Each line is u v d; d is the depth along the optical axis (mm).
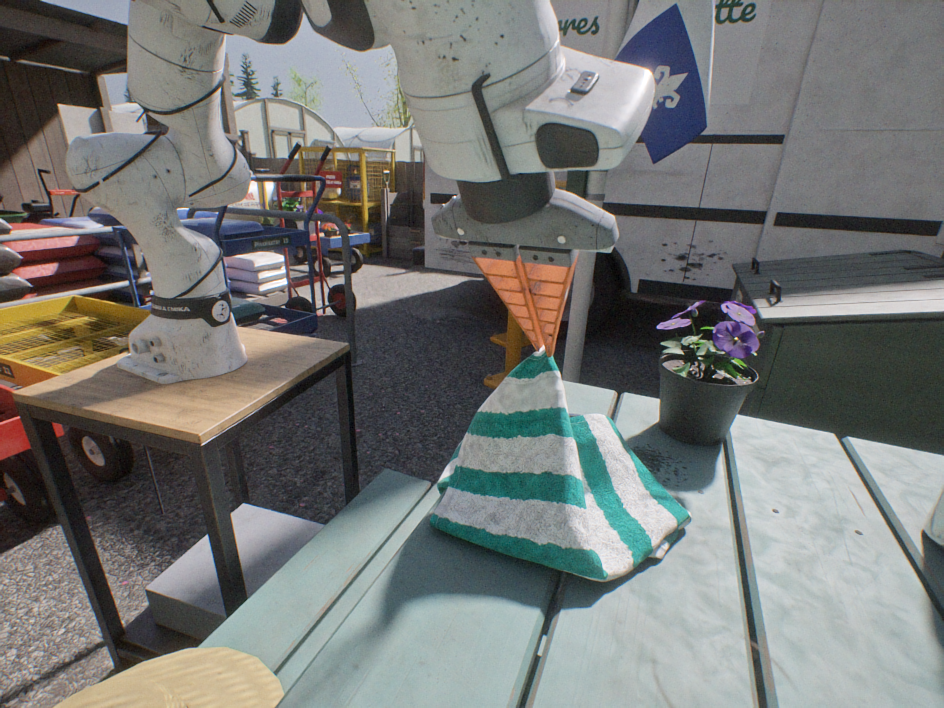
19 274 2434
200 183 736
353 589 744
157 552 1362
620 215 2818
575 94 229
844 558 438
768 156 2433
